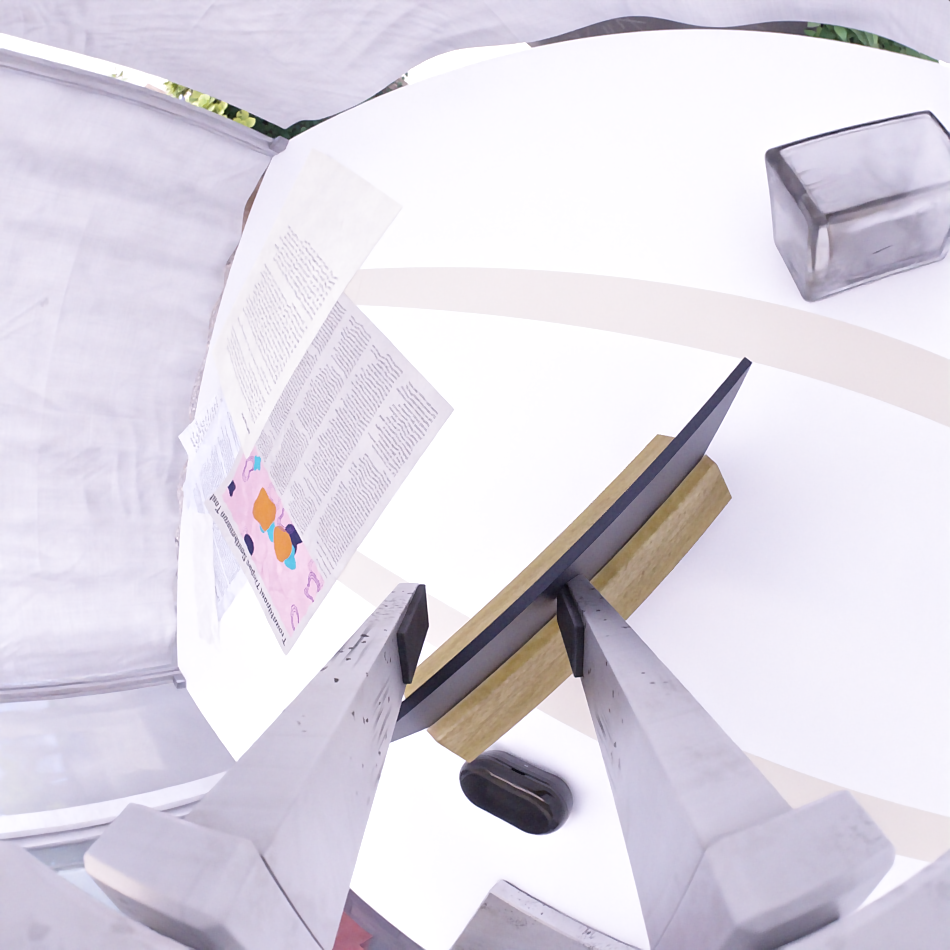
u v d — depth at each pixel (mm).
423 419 307
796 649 170
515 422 267
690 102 197
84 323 406
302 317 404
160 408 541
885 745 131
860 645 151
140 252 438
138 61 276
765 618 181
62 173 298
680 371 211
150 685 560
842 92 134
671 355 214
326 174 410
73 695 446
